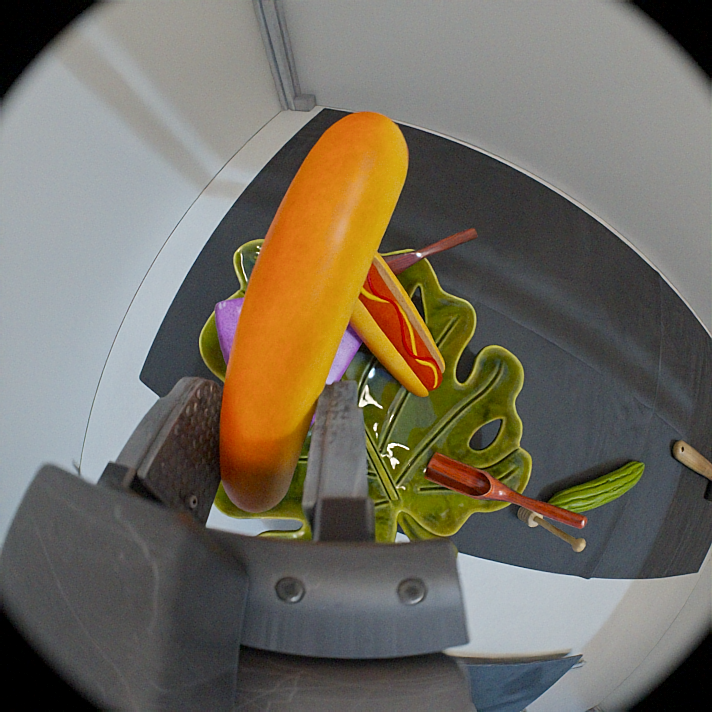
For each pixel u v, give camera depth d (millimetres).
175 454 66
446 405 256
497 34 144
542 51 136
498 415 230
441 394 259
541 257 305
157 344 298
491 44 163
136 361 296
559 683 159
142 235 280
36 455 177
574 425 266
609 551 227
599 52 86
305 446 260
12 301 119
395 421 261
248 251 243
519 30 123
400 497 240
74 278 201
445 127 336
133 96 138
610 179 246
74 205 158
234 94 266
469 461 234
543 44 126
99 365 286
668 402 261
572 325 288
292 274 63
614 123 165
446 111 305
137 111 159
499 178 330
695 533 195
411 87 284
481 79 225
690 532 199
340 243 62
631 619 177
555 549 238
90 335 255
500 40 151
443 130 344
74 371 241
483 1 102
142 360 296
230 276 310
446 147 343
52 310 182
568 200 324
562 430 266
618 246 309
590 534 237
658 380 266
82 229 185
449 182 328
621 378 273
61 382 220
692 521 203
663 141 125
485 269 303
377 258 172
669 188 173
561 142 251
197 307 304
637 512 234
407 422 261
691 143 86
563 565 231
